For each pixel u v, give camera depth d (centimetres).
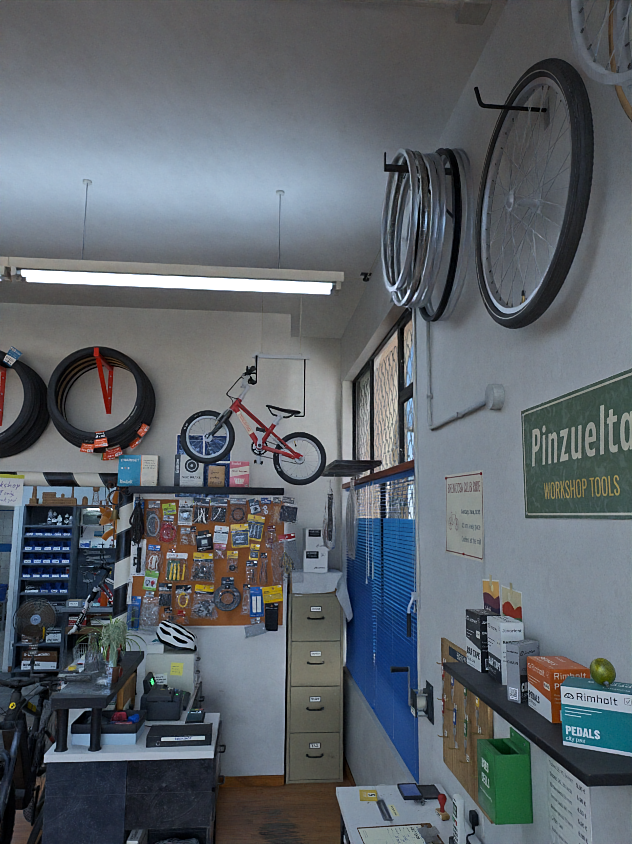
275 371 505.7
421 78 236.3
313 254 396.5
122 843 304.4
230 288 313.2
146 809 307.7
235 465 472.0
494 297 182.5
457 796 195.5
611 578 135.1
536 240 175.5
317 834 391.1
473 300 225.8
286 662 491.6
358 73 234.0
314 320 530.6
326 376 576.8
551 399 163.5
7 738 338.0
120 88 243.4
